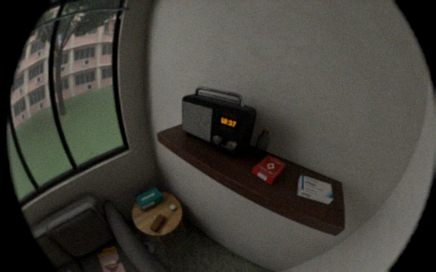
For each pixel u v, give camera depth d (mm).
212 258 937
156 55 677
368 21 106
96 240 423
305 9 224
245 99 453
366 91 207
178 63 586
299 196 282
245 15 336
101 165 729
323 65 269
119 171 885
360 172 265
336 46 222
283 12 267
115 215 669
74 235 279
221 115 372
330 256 320
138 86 838
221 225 863
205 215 947
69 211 369
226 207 733
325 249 391
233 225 768
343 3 133
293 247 523
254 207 596
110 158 819
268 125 434
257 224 627
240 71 427
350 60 211
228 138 386
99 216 530
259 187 311
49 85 254
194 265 840
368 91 202
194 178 824
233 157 416
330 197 242
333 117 297
